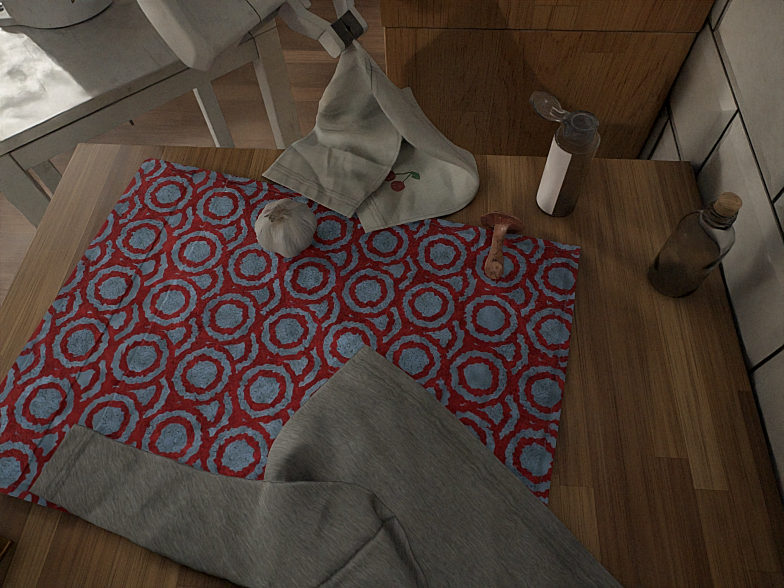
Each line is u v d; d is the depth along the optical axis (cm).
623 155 66.6
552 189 47.1
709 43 51.5
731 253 45.8
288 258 47.9
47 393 42.2
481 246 48.0
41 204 70.7
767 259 41.0
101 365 43.3
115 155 55.1
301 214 45.4
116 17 73.5
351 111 48.2
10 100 65.8
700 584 35.2
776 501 37.5
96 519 37.4
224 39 35.2
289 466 37.8
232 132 185.5
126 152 55.3
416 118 46.9
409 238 48.7
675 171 52.3
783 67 40.0
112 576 36.2
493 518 36.8
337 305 45.5
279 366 42.9
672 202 50.5
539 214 50.1
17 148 64.4
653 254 47.7
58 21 72.1
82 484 38.5
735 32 46.7
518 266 46.9
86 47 70.5
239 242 48.9
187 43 34.5
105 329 44.9
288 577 34.6
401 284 46.3
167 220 50.3
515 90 59.5
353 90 45.8
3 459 39.8
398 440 39.6
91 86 66.7
